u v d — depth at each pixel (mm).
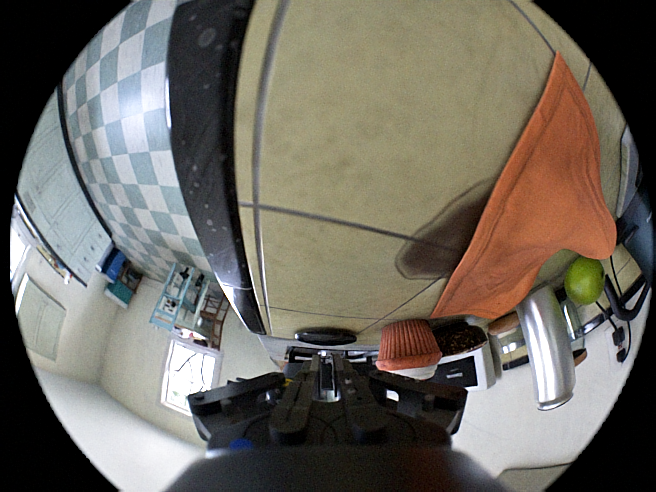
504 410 211
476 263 77
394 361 142
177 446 752
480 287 110
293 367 329
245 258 92
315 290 116
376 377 85
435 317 164
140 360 1449
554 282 133
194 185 53
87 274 817
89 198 759
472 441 233
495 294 121
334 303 133
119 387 910
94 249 941
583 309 109
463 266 82
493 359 339
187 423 1216
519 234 55
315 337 192
